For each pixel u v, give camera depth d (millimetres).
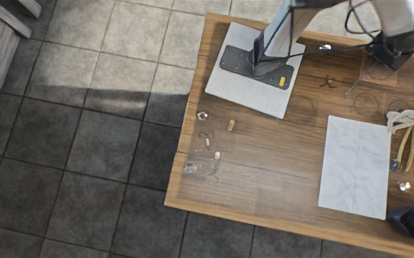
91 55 1594
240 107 768
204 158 740
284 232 1401
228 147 746
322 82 781
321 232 703
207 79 784
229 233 1401
